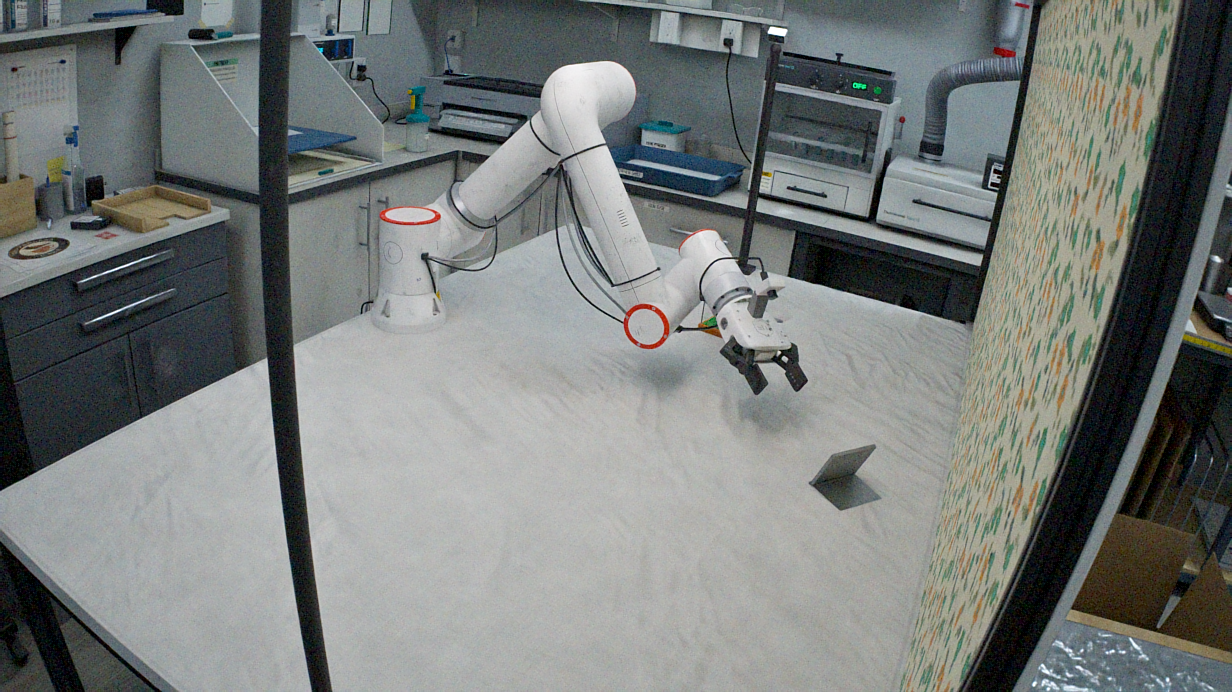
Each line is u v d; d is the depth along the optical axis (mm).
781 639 888
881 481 1221
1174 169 224
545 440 1237
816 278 3193
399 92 3534
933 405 1483
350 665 779
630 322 1371
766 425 1351
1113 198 396
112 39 2123
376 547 960
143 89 2301
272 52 418
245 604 831
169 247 2048
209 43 2270
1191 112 219
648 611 914
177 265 2091
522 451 1201
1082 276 452
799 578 992
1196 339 2029
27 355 1681
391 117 3476
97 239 1889
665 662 841
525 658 826
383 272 1510
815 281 3229
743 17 2796
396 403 1286
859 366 1612
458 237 1589
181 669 724
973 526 676
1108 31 505
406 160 2756
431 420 1252
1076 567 281
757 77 3103
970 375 1433
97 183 2132
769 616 923
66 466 992
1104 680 797
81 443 1896
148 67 2291
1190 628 1180
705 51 3155
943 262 2381
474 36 3565
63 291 1748
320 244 2475
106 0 2050
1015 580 299
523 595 917
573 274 1924
